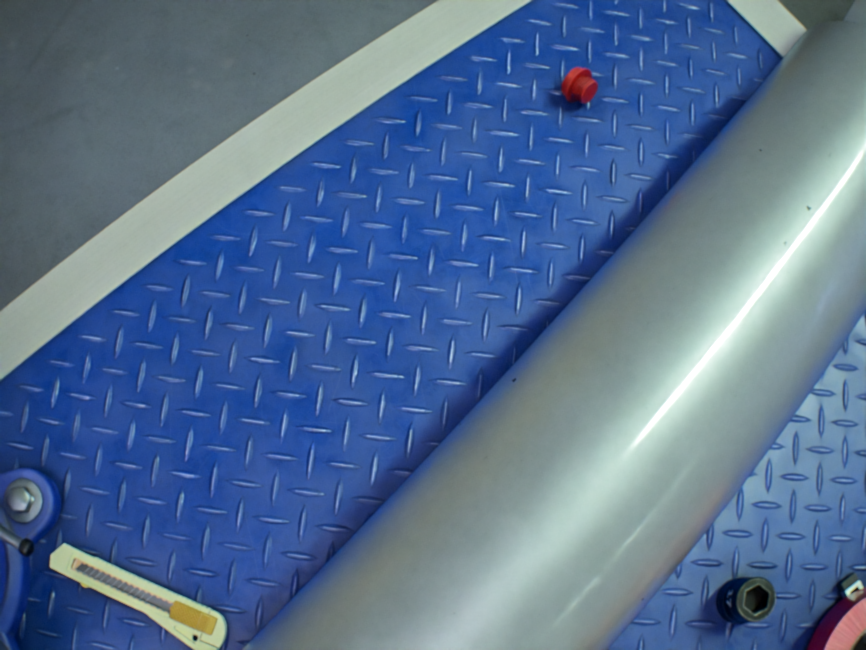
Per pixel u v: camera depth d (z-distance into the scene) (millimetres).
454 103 712
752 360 500
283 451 635
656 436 483
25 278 1614
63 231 1641
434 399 647
